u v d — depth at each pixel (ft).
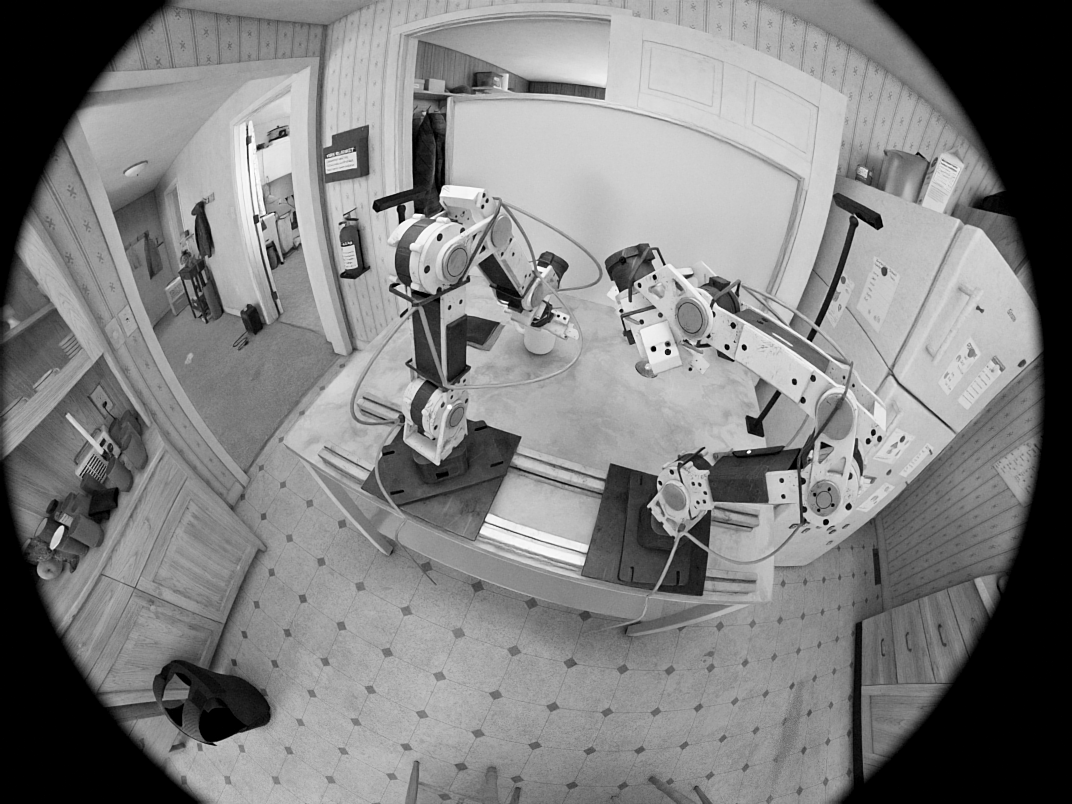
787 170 1.676
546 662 3.056
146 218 5.027
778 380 0.742
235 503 3.937
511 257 1.394
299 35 1.404
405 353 2.830
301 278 9.909
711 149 1.999
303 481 4.595
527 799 1.180
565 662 3.053
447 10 1.742
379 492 1.731
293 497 4.345
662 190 2.521
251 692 1.420
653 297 1.097
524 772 1.610
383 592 3.570
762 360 0.780
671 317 1.056
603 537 1.632
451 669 2.891
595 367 2.842
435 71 5.139
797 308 3.183
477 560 3.417
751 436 2.359
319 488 4.563
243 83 2.169
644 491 1.805
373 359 1.055
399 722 2.086
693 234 2.694
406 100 3.169
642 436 2.333
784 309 3.041
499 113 2.433
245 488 4.213
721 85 1.660
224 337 7.345
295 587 3.267
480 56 6.021
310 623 2.922
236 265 6.513
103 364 1.027
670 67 1.793
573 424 2.384
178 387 2.569
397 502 1.668
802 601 3.022
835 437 0.562
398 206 2.414
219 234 5.805
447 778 1.410
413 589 3.680
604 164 2.550
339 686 2.291
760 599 1.342
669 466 1.345
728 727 1.637
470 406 2.447
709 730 1.720
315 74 2.391
